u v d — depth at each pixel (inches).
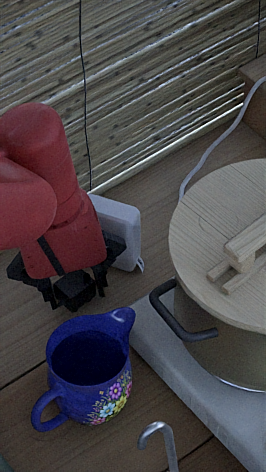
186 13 56.04
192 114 62.25
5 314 56.48
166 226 59.94
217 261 47.69
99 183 60.75
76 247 52.34
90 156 58.65
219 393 50.82
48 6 49.19
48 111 47.31
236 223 48.97
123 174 61.52
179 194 61.10
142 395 53.51
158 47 56.34
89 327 51.04
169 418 52.71
